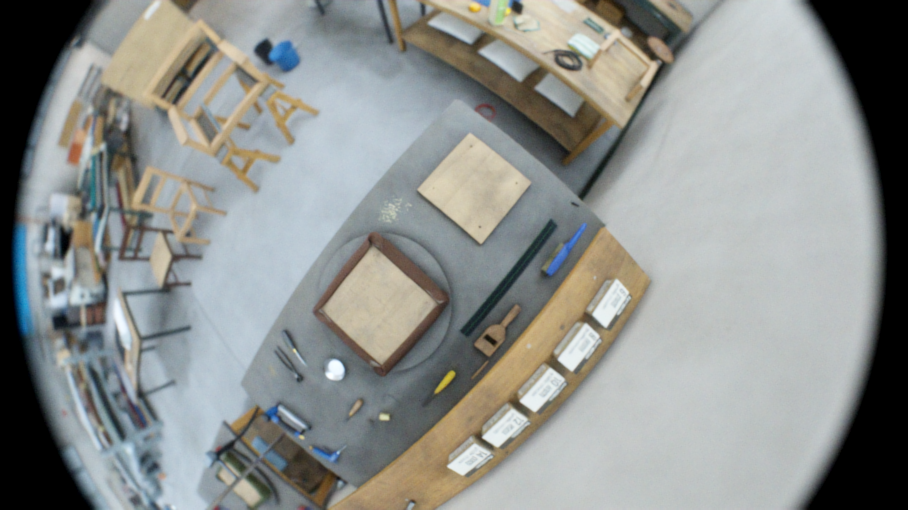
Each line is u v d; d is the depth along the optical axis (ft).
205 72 3.454
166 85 4.774
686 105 2.776
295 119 6.242
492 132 3.525
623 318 1.798
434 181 3.438
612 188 4.161
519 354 1.792
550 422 1.713
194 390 5.909
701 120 2.142
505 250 3.462
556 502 1.015
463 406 1.777
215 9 6.696
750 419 0.412
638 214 2.717
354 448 3.347
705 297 1.140
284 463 5.067
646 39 5.606
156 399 5.840
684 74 3.413
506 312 3.431
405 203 3.488
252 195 6.161
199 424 5.843
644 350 1.412
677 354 1.116
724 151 1.494
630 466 0.849
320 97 6.264
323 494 3.797
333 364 3.395
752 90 1.099
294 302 3.439
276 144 6.216
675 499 0.475
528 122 6.210
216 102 6.323
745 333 0.704
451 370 3.402
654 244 2.064
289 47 5.839
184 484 5.577
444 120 3.533
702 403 0.737
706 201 1.558
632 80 3.581
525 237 3.468
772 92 0.757
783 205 0.660
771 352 0.482
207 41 5.286
